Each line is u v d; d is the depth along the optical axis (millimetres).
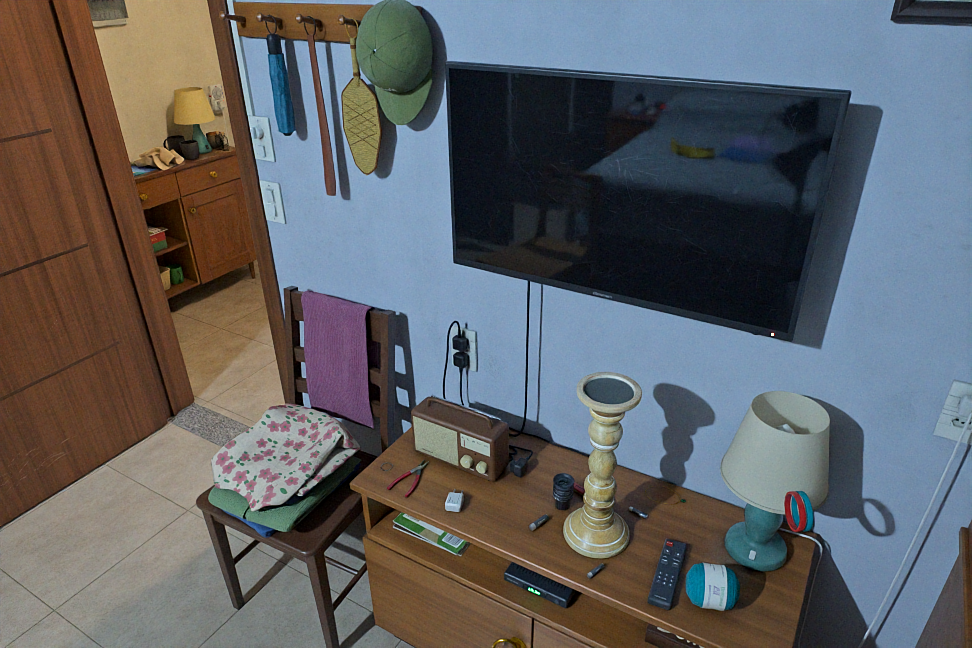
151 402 2743
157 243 3517
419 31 1363
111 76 3342
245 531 1789
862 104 1085
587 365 1595
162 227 3555
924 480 1296
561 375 1649
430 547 1646
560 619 1462
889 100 1064
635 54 1234
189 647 1920
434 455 1667
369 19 1361
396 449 1723
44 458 2406
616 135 1206
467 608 1600
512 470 1630
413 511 1532
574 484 1582
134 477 2556
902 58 1032
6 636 1955
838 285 1225
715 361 1418
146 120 3556
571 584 1357
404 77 1389
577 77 1198
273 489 1658
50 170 2193
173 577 2140
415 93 1452
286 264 2008
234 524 1745
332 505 1787
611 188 1255
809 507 1115
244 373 3189
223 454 1771
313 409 1903
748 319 1227
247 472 1725
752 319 1223
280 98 1644
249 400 2994
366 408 1909
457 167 1412
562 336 1597
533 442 1741
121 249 2519
